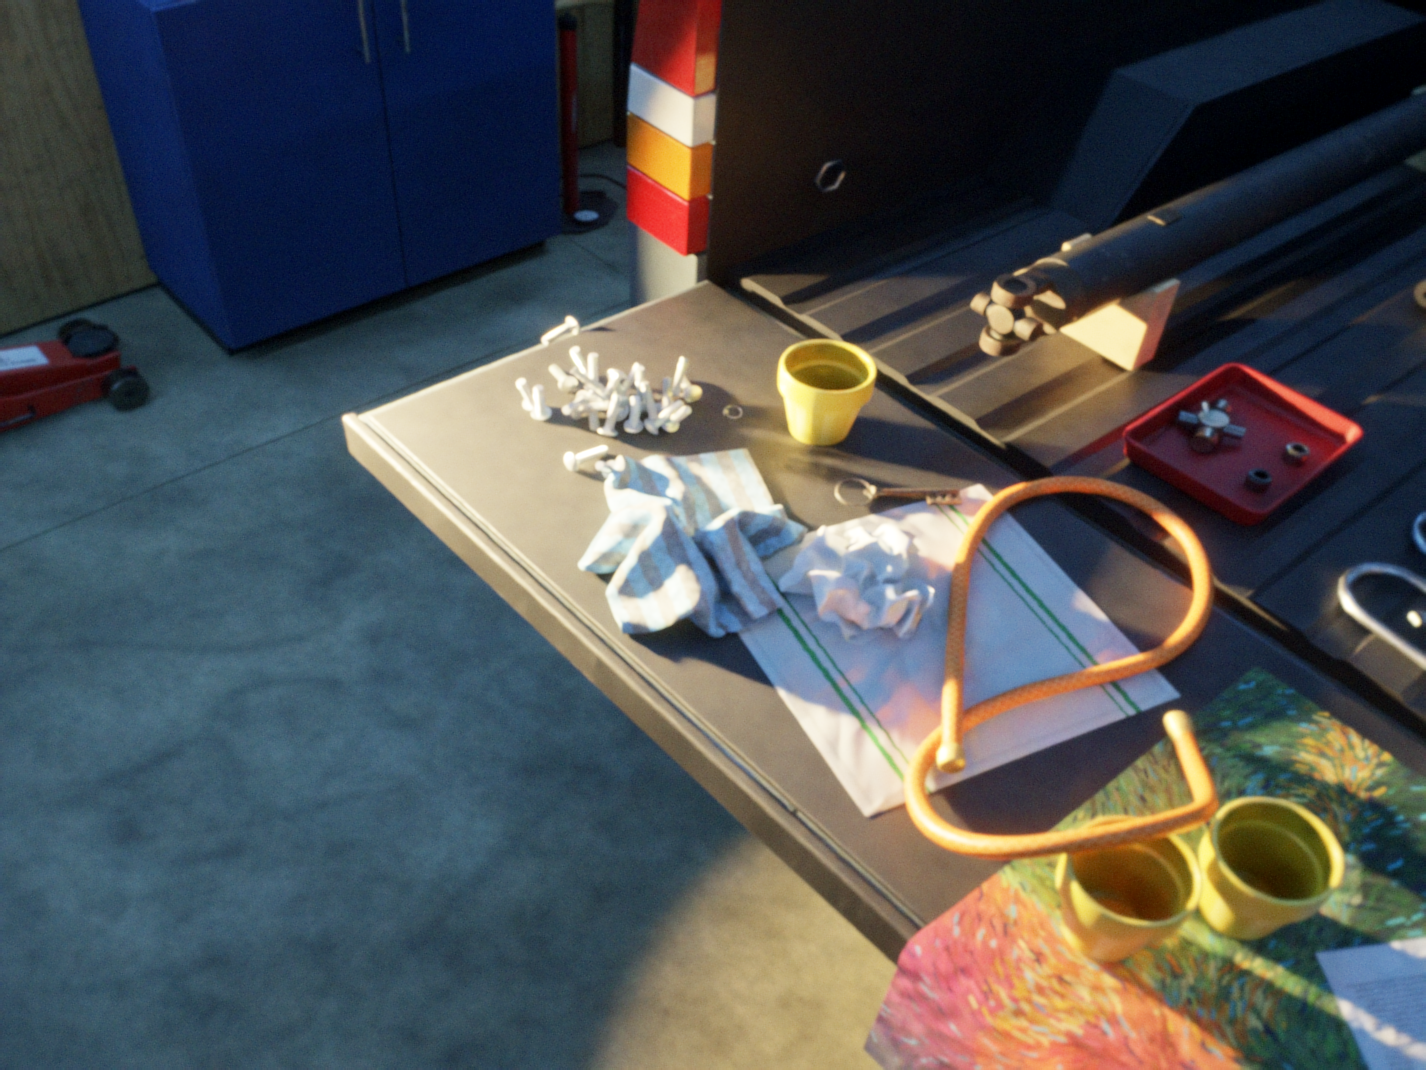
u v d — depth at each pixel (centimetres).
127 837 206.6
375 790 216.0
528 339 312.5
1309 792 116.6
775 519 133.3
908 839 111.4
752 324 167.2
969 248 184.0
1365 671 128.0
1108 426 155.2
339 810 212.8
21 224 289.9
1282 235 192.2
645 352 161.6
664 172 167.3
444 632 242.6
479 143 302.9
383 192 294.2
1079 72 196.6
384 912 199.5
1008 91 194.7
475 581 252.6
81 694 227.4
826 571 133.3
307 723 225.5
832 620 125.7
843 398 142.4
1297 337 173.1
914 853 110.3
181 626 240.4
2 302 298.1
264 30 252.5
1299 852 104.6
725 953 197.3
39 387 278.1
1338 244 192.7
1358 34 212.4
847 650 126.9
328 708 228.1
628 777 220.6
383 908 200.0
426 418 150.2
